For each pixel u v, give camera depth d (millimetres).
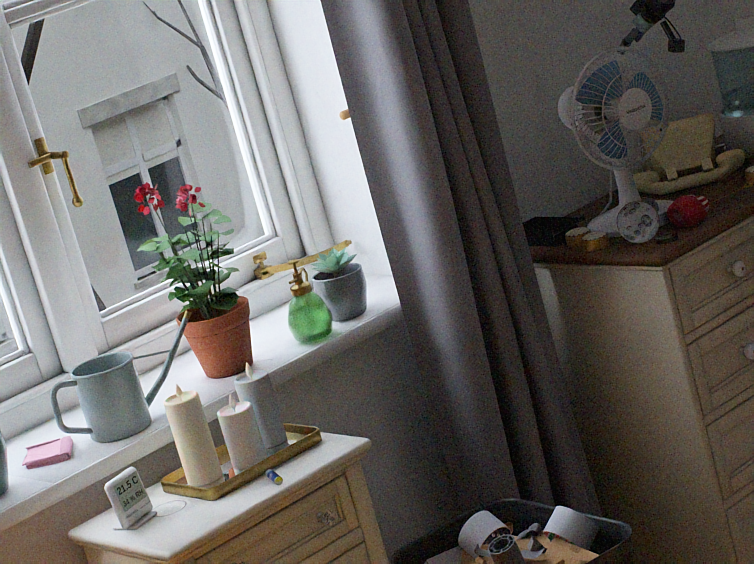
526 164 4070
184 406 3315
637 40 3949
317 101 4026
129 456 3443
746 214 3830
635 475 3961
